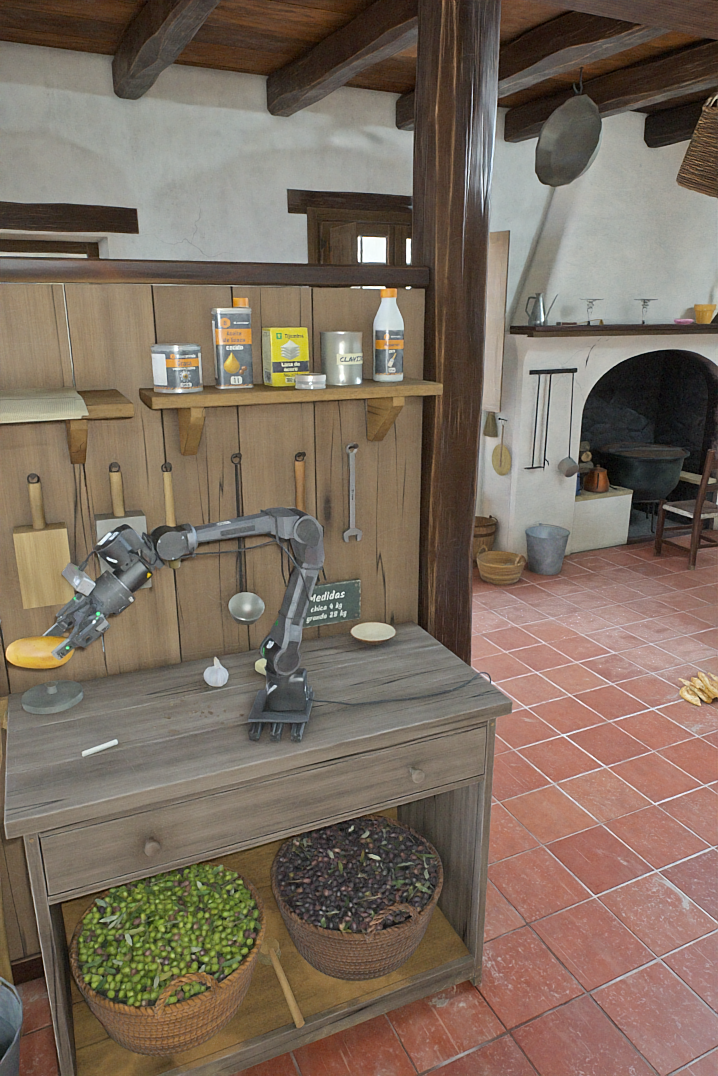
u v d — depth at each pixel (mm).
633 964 2027
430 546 2071
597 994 1939
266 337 1710
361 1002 1815
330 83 3484
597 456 6183
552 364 4878
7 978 1788
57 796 1378
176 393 1586
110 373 1661
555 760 2940
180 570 1847
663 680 3571
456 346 1924
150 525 1787
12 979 1804
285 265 1741
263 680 1806
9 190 3639
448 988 1956
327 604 2023
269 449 1856
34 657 1309
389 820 2164
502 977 1988
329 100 4176
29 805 1353
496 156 4699
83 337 1619
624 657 3806
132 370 1678
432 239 1862
